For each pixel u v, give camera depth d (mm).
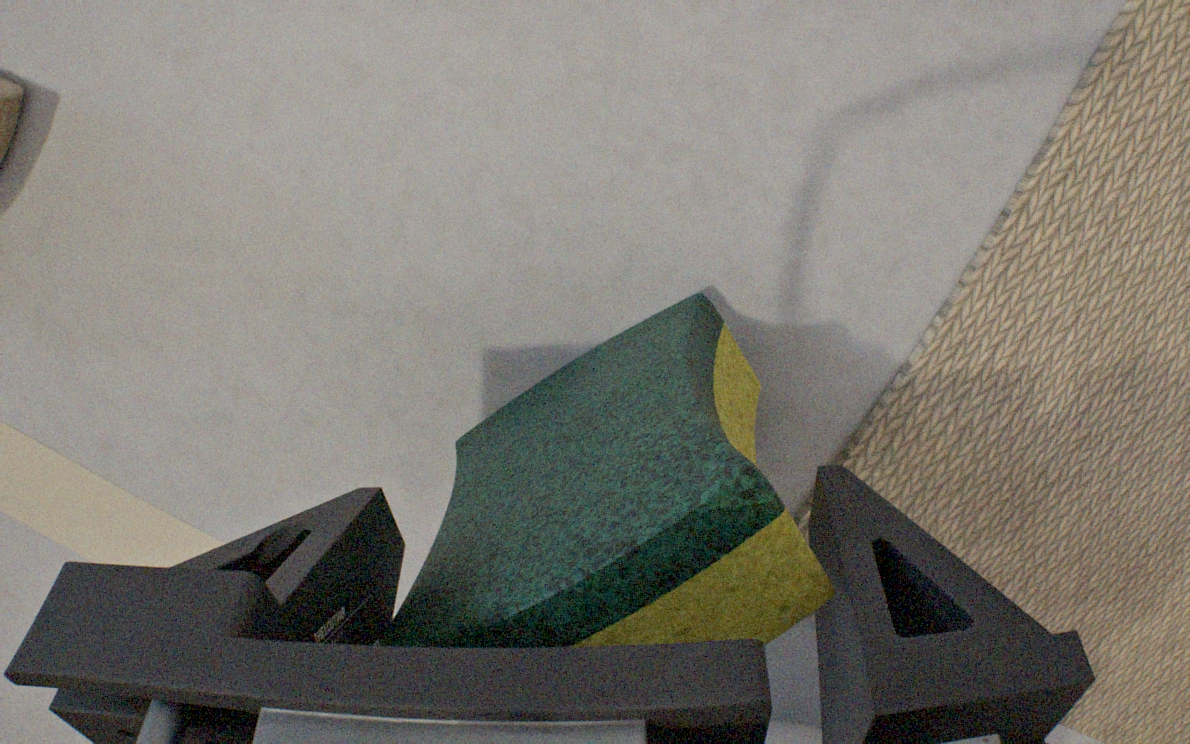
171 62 163
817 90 166
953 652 94
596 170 173
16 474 205
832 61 163
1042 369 183
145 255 180
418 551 209
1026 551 203
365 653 75
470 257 181
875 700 91
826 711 119
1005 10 157
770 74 165
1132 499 197
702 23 161
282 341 188
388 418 195
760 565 106
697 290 183
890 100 166
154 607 79
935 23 159
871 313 184
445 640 111
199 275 182
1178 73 156
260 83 166
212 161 172
